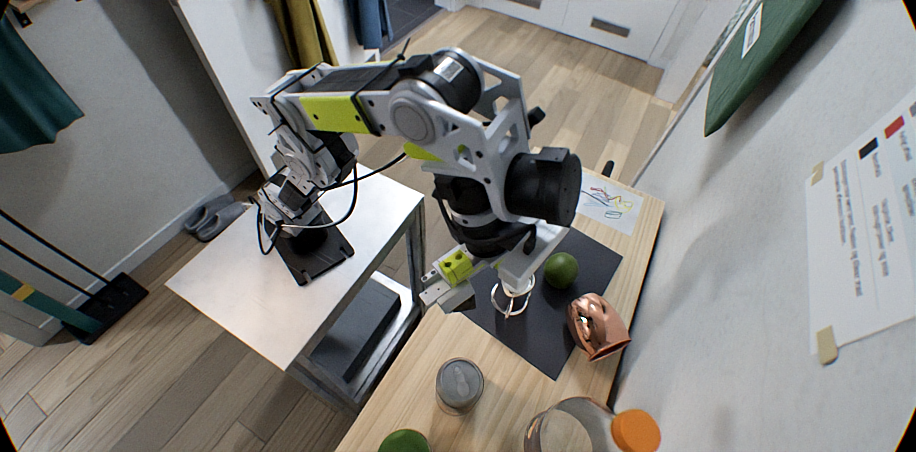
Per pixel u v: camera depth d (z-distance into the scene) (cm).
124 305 142.0
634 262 74.3
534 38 279.4
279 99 36.8
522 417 56.7
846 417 21.9
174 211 158.1
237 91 137.4
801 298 30.8
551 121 222.5
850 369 23.3
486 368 60.8
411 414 56.1
